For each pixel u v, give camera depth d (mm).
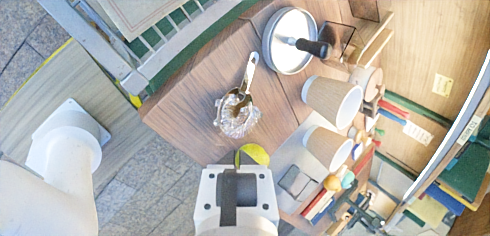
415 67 567
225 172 178
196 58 316
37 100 302
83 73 341
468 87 432
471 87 423
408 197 752
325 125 624
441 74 494
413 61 558
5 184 130
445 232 1135
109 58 226
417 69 565
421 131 736
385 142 1035
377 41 493
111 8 180
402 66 612
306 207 901
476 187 426
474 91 261
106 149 438
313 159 688
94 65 348
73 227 188
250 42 335
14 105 275
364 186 1678
